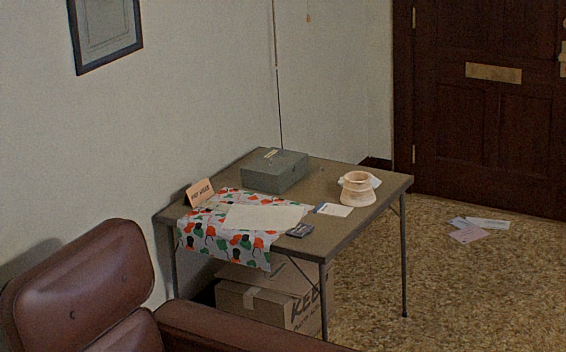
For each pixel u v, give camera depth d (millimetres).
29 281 2702
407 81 5080
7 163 3029
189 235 3652
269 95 4370
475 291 4391
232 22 3999
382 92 5217
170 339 3209
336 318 4248
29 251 3189
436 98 5065
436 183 5262
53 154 3207
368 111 5315
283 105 4497
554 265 4573
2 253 3080
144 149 3638
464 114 5013
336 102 4971
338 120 5029
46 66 3102
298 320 3934
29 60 3030
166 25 3615
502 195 5067
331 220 3601
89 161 3374
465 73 4901
